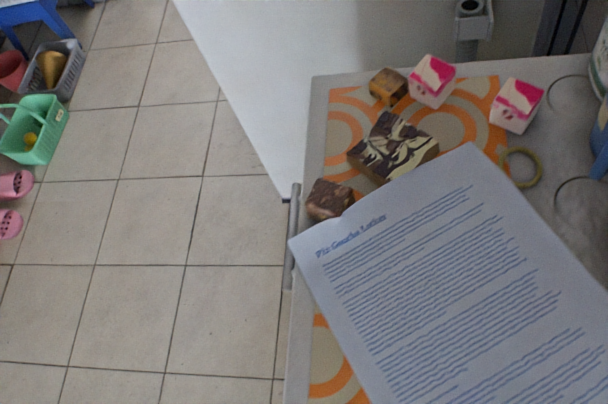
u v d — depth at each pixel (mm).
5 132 1701
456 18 670
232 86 920
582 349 391
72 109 1826
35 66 1875
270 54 836
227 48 832
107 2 2074
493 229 452
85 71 1906
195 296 1385
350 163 511
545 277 424
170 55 1847
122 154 1677
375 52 814
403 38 782
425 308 432
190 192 1549
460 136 503
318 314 450
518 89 472
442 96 512
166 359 1321
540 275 426
